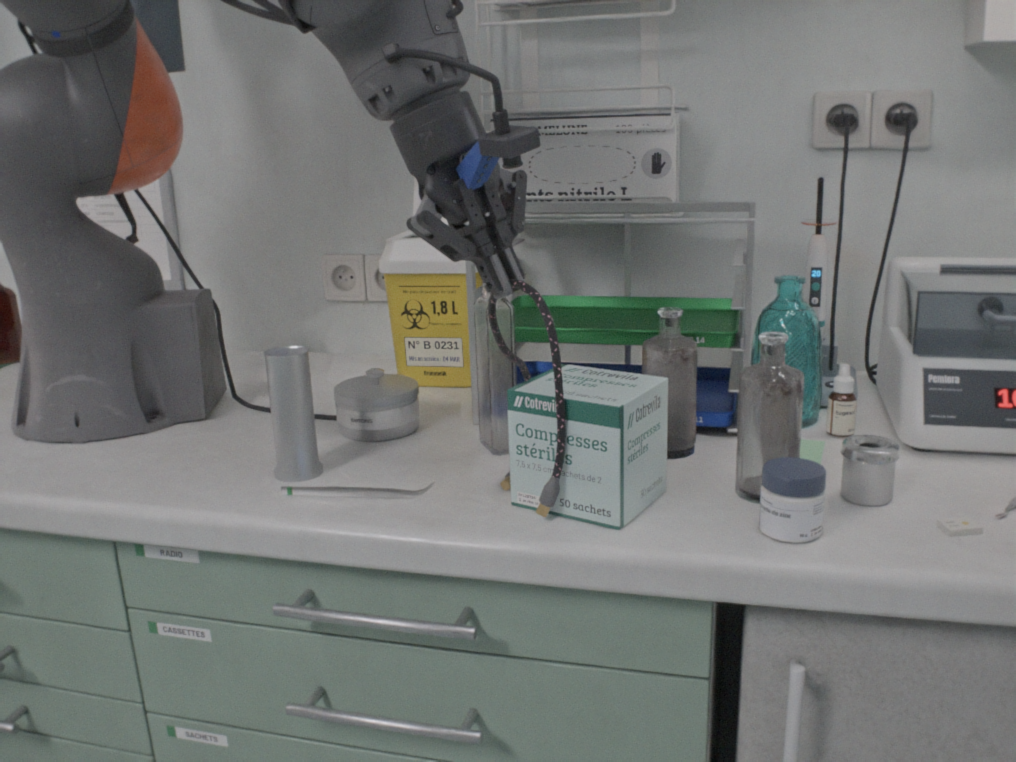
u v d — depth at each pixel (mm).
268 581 896
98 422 1068
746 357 977
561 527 806
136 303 1094
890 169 1159
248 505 876
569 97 1240
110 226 1477
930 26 1102
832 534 770
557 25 1218
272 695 936
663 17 1181
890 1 1106
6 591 998
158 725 992
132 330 1090
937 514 798
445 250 795
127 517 883
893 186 1164
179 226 1451
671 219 959
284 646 913
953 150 1133
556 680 841
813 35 1140
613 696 830
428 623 815
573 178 1196
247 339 1475
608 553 763
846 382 977
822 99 1148
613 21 1198
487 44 1212
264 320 1457
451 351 1211
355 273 1381
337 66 1312
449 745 894
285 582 891
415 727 848
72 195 1064
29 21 928
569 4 1200
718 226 1235
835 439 989
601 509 799
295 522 840
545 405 804
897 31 1113
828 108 1149
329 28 720
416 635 868
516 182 824
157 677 972
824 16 1130
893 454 806
